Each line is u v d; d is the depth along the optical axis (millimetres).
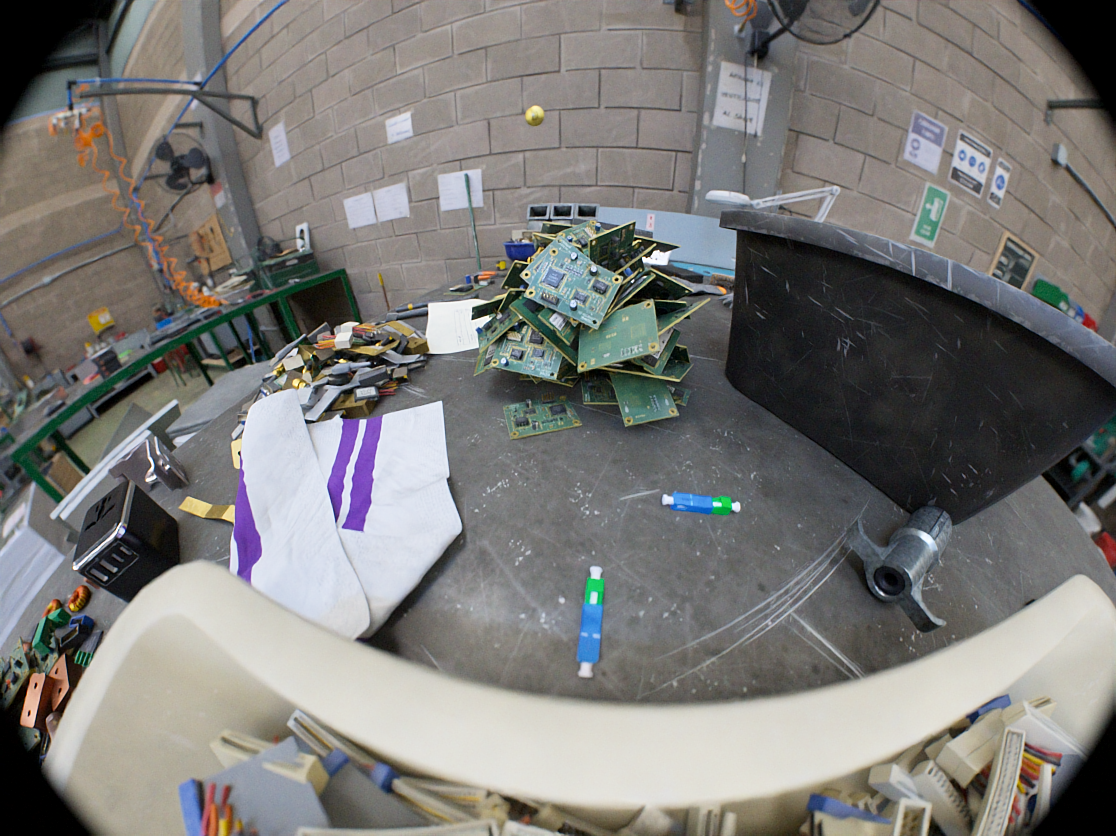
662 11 620
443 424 233
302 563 115
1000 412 73
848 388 169
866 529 140
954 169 535
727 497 163
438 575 134
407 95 1026
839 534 141
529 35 789
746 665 95
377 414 246
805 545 139
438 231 1548
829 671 83
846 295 145
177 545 113
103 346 1666
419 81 973
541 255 197
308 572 113
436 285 1794
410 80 969
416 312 468
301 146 1231
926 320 103
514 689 94
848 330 154
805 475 184
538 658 105
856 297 140
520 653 106
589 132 1069
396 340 310
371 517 151
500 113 1069
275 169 1345
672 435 224
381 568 126
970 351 84
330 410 238
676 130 975
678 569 137
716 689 89
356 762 50
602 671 100
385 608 108
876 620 95
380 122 1134
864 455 170
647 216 1102
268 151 1246
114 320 1797
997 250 600
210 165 1134
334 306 2096
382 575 122
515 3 679
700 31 644
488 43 827
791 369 210
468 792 52
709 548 146
